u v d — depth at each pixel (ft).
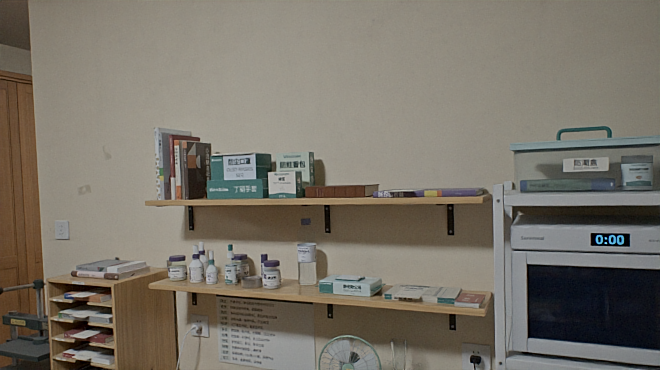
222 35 6.063
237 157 5.466
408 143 5.195
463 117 4.953
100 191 7.044
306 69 5.627
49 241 7.536
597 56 4.451
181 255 6.039
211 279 5.653
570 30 4.527
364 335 5.516
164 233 6.607
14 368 6.889
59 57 7.233
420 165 5.156
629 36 4.343
